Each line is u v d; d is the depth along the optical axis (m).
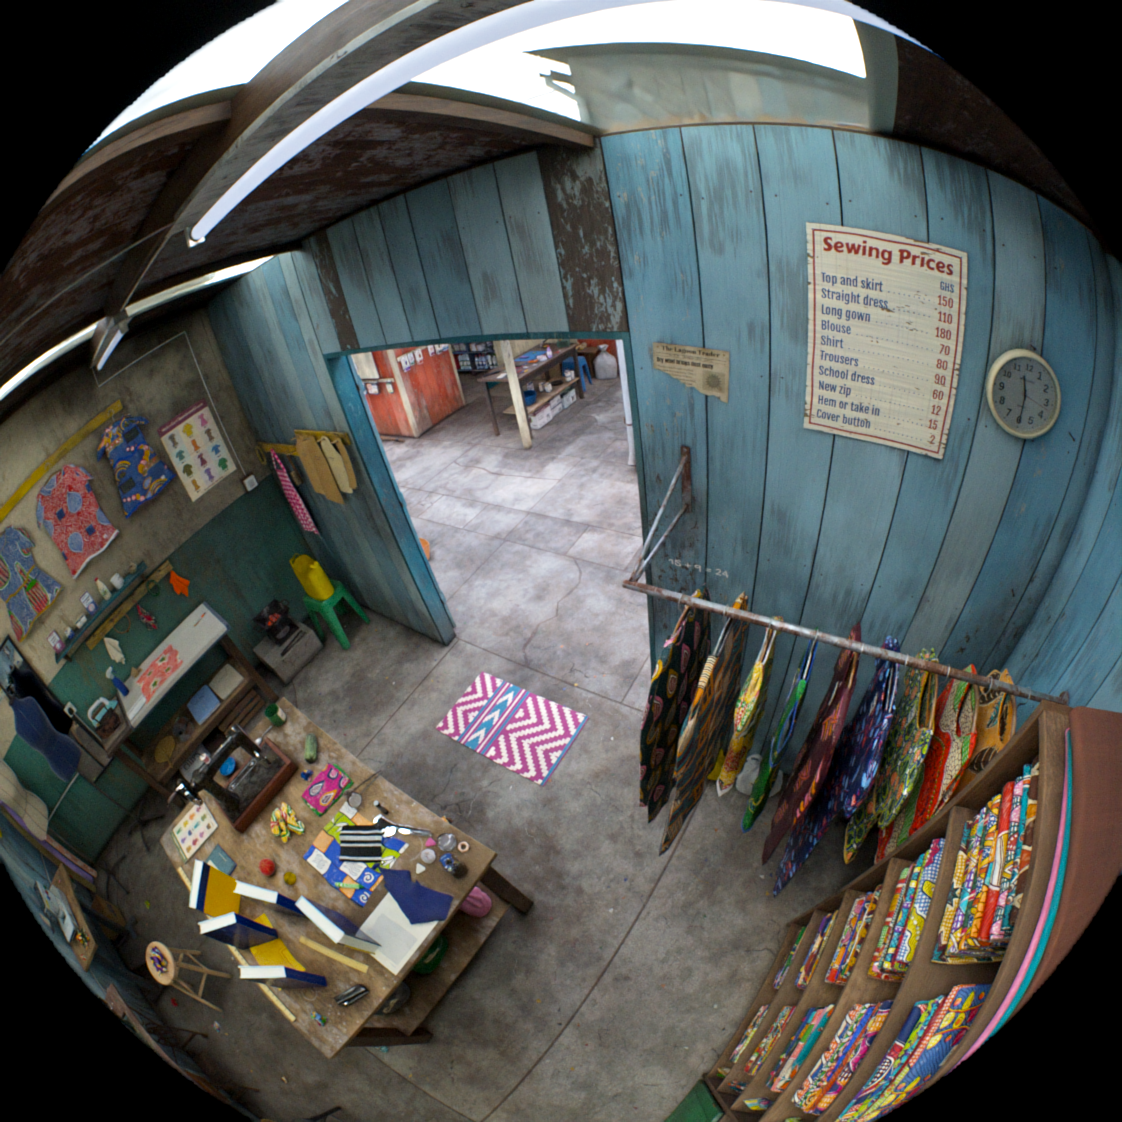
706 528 1.594
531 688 3.011
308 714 3.070
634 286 1.179
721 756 2.288
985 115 0.199
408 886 1.352
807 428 1.184
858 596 1.410
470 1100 1.151
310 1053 1.264
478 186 1.155
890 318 0.866
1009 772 0.541
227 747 1.538
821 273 0.895
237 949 1.118
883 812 0.959
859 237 0.782
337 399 2.215
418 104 0.522
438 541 4.384
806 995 0.884
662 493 1.599
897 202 0.671
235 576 3.180
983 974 0.356
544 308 1.361
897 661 0.950
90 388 1.823
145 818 2.304
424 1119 1.018
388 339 1.771
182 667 2.440
